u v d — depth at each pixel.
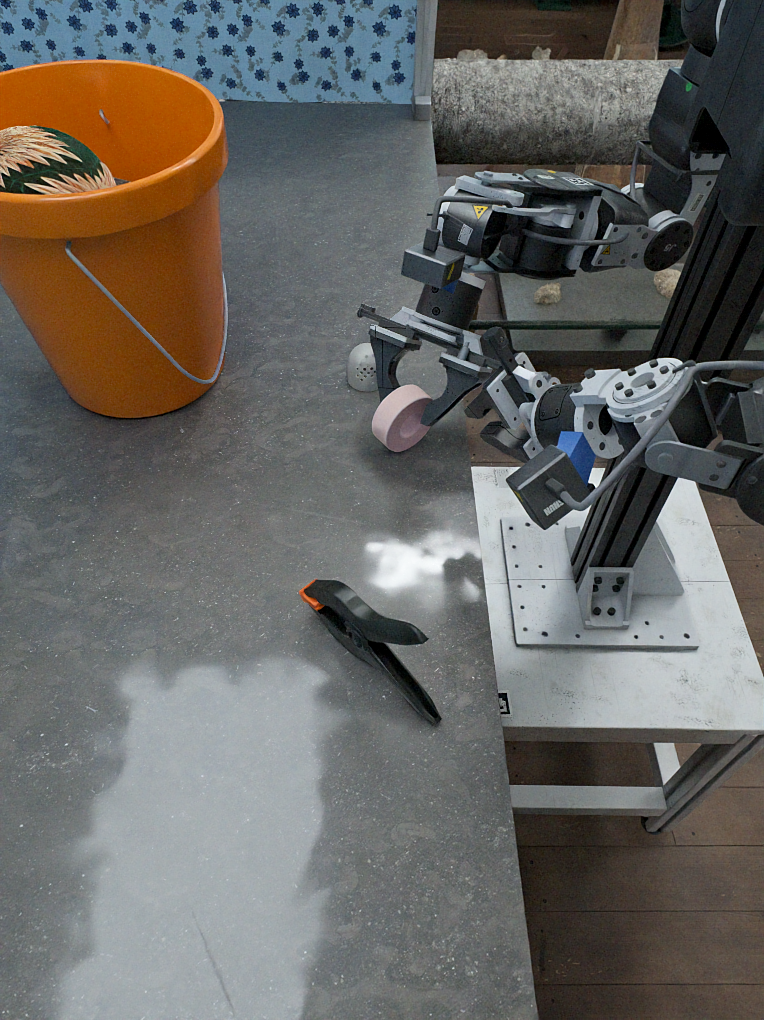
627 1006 1.176
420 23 1.194
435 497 0.762
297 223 1.075
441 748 0.600
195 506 0.750
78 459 0.786
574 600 1.066
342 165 1.180
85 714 0.613
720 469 0.473
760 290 0.676
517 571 1.096
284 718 0.613
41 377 0.864
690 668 1.015
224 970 0.504
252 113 1.284
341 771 0.587
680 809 1.234
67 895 0.531
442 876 0.542
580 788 1.243
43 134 0.628
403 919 0.524
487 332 0.572
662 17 3.478
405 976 0.504
